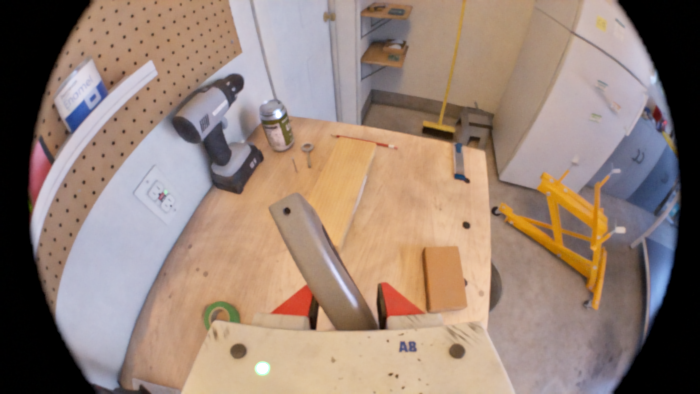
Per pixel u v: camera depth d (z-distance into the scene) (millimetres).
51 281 123
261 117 492
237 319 340
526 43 1257
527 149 1315
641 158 1087
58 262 149
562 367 841
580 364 810
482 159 555
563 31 778
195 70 365
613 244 1250
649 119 901
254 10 469
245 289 382
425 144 585
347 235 444
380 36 1696
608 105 834
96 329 219
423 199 488
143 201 339
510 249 1327
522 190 1595
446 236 436
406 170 535
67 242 173
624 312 900
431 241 432
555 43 880
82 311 195
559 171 1336
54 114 121
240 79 431
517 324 1054
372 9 1250
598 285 987
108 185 265
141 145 318
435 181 515
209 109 364
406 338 77
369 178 523
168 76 312
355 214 470
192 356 303
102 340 226
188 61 342
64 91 103
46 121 106
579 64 779
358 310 111
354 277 396
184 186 442
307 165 550
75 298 185
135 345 292
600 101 850
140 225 342
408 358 69
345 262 413
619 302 965
